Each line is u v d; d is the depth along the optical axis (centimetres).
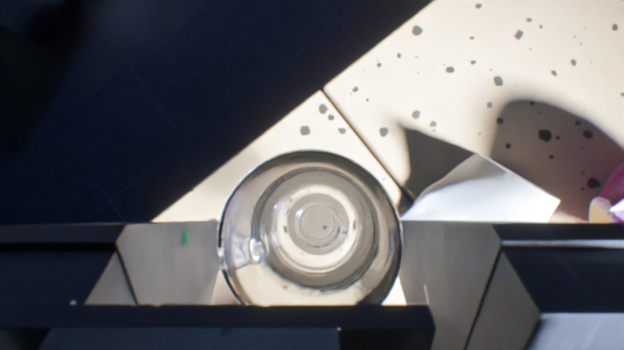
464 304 8.6
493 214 24.5
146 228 8.4
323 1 116.6
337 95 28.2
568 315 5.9
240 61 117.4
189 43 119.2
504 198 23.4
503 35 27.4
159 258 9.1
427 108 27.5
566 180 26.4
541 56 27.1
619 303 6.0
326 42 115.5
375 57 28.1
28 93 122.6
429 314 5.5
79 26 122.7
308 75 115.3
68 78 121.8
